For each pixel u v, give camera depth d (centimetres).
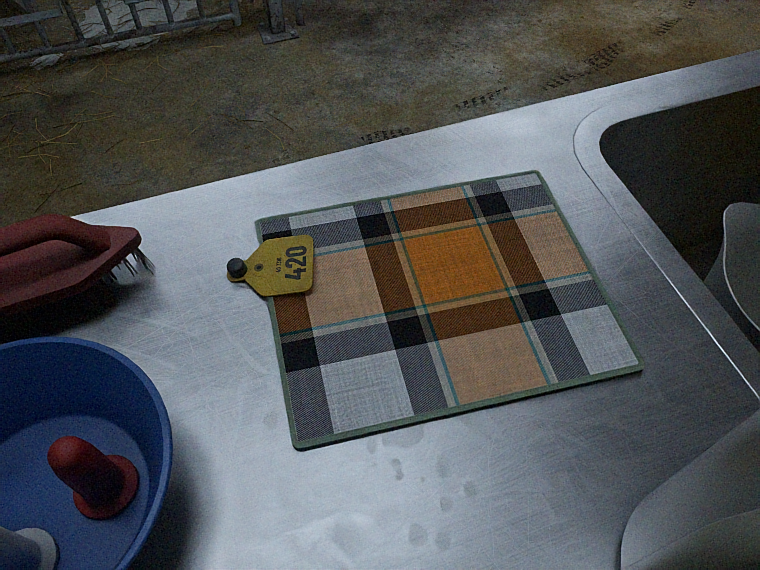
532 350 47.0
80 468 35.4
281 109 196.7
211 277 51.3
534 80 205.6
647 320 49.1
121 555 38.6
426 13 227.9
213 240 53.6
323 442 42.7
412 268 51.4
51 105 197.3
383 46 216.1
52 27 221.9
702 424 44.1
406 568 38.6
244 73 207.1
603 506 40.8
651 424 44.1
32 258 47.1
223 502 40.8
